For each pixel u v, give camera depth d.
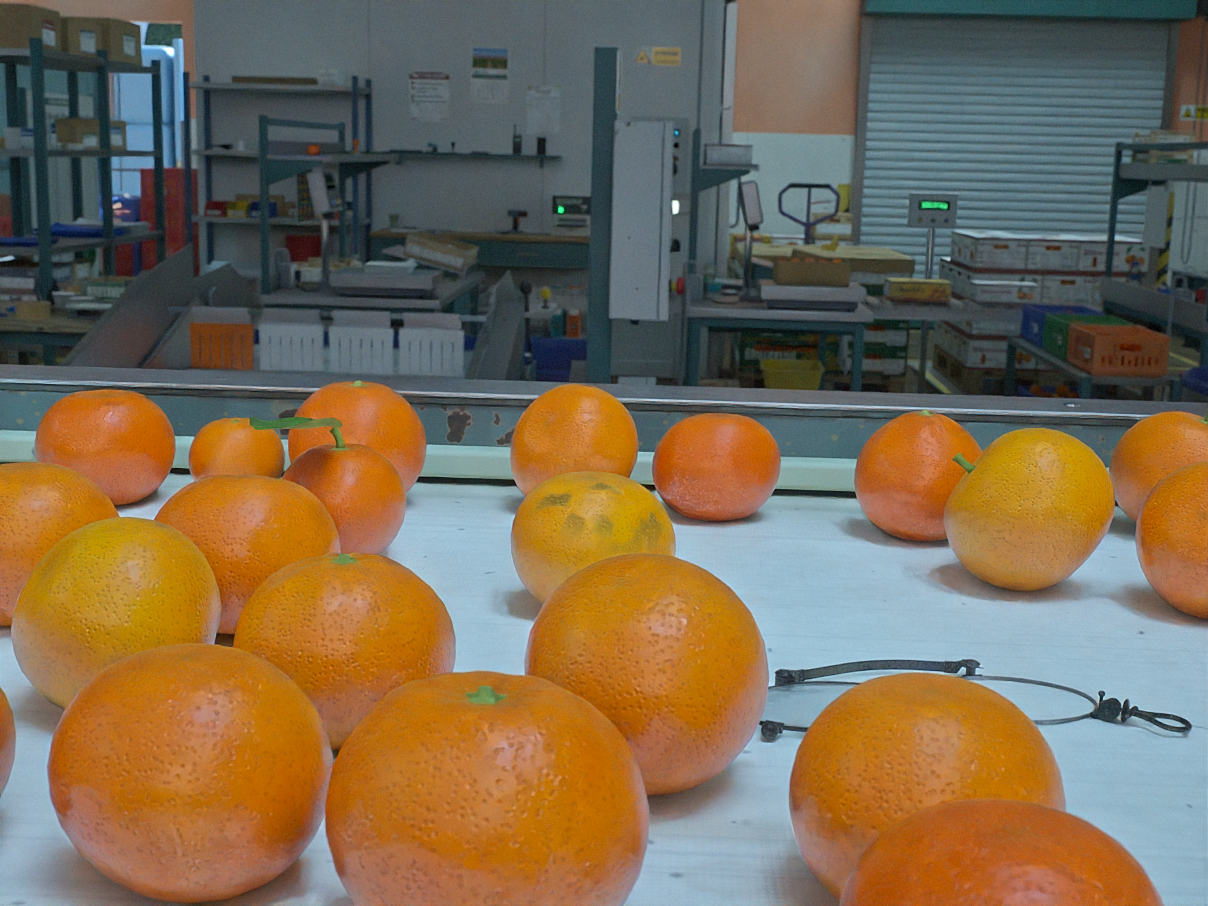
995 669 0.487
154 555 0.411
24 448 0.738
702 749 0.362
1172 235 12.974
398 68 9.694
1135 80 12.682
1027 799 0.305
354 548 0.571
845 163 12.992
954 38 12.684
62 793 0.313
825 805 0.311
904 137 12.847
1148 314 6.944
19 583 0.483
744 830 0.366
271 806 0.310
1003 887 0.245
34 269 6.435
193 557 0.421
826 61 12.841
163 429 0.670
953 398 0.758
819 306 6.251
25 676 0.418
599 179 3.250
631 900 0.330
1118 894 0.246
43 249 6.351
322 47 9.693
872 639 0.514
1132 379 6.306
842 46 12.812
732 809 0.378
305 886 0.333
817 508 0.704
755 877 0.342
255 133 9.814
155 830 0.304
